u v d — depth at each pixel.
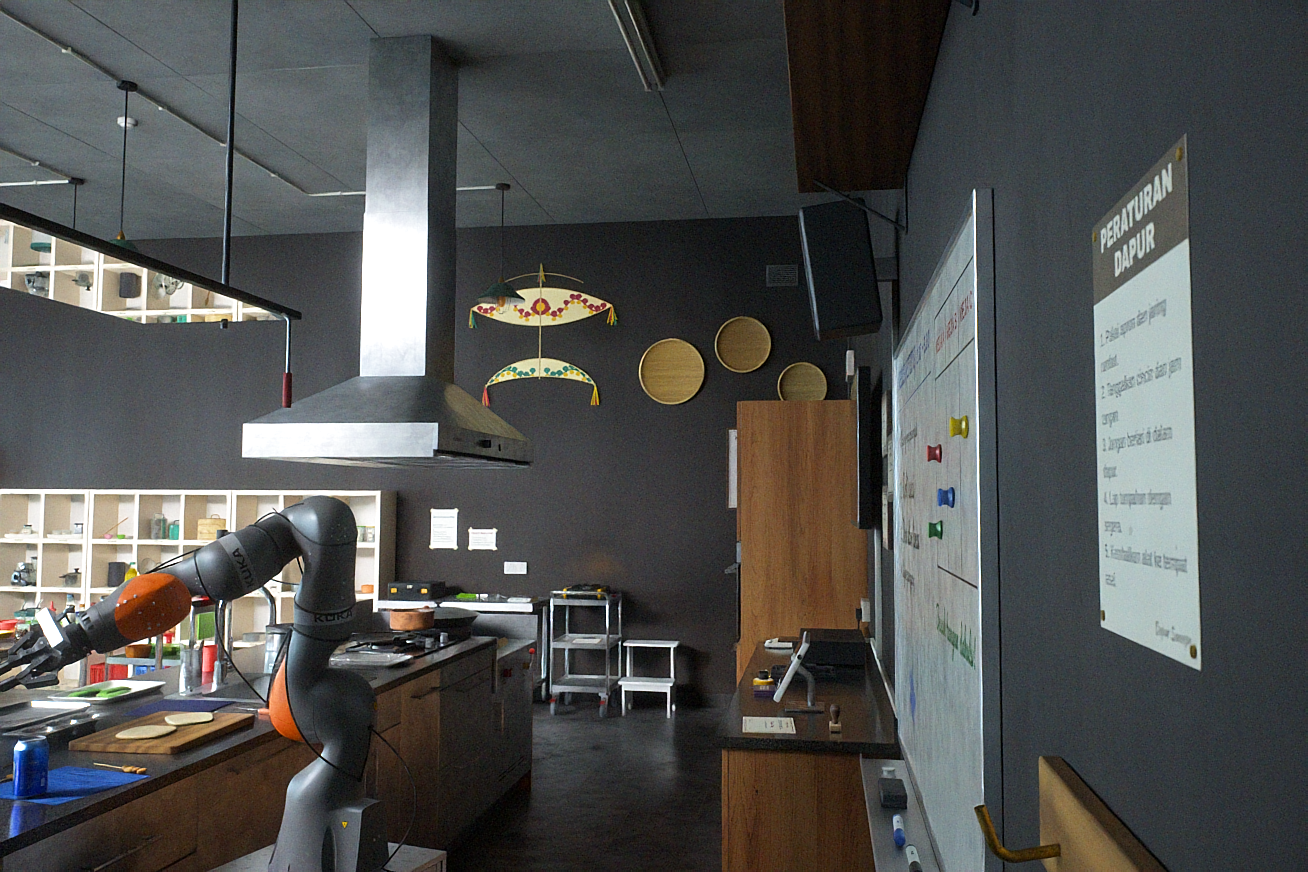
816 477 4.955
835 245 2.811
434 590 8.049
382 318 5.003
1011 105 1.146
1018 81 1.105
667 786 5.798
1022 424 1.092
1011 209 1.149
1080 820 0.769
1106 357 0.765
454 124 5.382
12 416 9.192
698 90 5.736
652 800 5.524
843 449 4.944
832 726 2.988
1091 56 0.807
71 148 6.747
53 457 9.103
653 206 7.992
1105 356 0.767
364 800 2.428
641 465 8.277
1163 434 0.638
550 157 6.868
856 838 2.870
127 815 2.387
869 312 2.785
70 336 9.154
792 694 3.579
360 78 5.600
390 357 4.983
